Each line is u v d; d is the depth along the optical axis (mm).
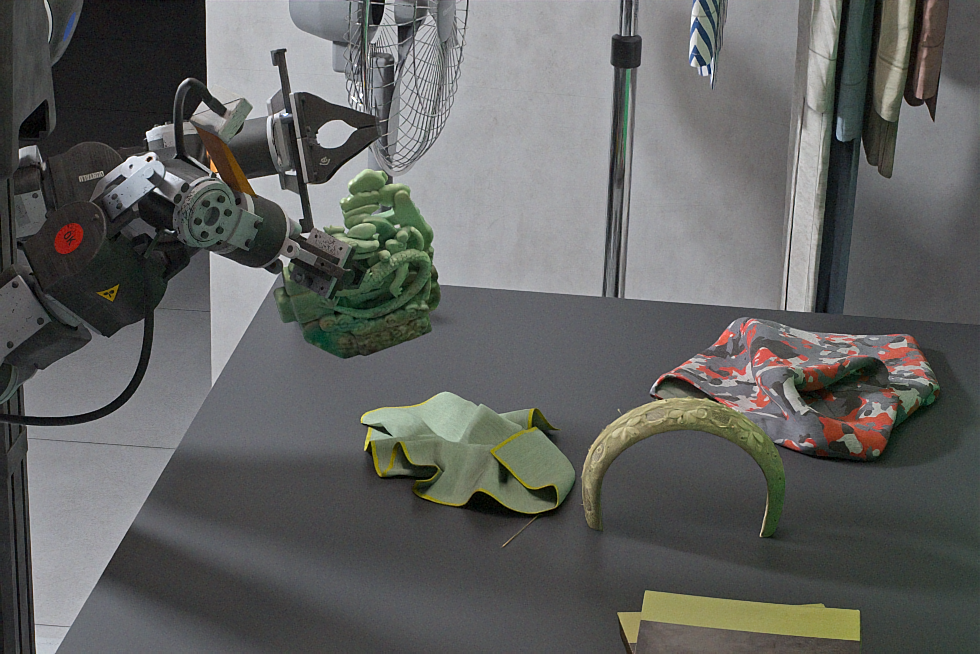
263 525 2161
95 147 2241
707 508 2219
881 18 2716
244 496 2214
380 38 2970
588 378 2491
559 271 3383
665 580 2087
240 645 1962
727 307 2688
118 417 4150
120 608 2013
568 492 2227
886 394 2390
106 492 3881
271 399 2418
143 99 5876
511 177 3337
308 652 1955
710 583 2085
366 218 1986
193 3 6733
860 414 2359
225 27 3298
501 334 2595
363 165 3353
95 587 2045
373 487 2239
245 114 1834
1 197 2078
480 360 2527
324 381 2463
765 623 1779
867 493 2259
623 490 2249
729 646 1746
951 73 3218
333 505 2202
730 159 3295
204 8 6687
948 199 3284
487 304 2675
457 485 2240
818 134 2770
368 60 2923
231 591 2046
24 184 2234
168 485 2230
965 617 2042
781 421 2368
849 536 2176
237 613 2011
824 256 2905
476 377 2485
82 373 4321
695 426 2126
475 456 2272
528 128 3308
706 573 2101
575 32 3250
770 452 2143
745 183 3306
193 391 4262
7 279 1827
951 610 2053
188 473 2255
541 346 2567
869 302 3353
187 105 5842
